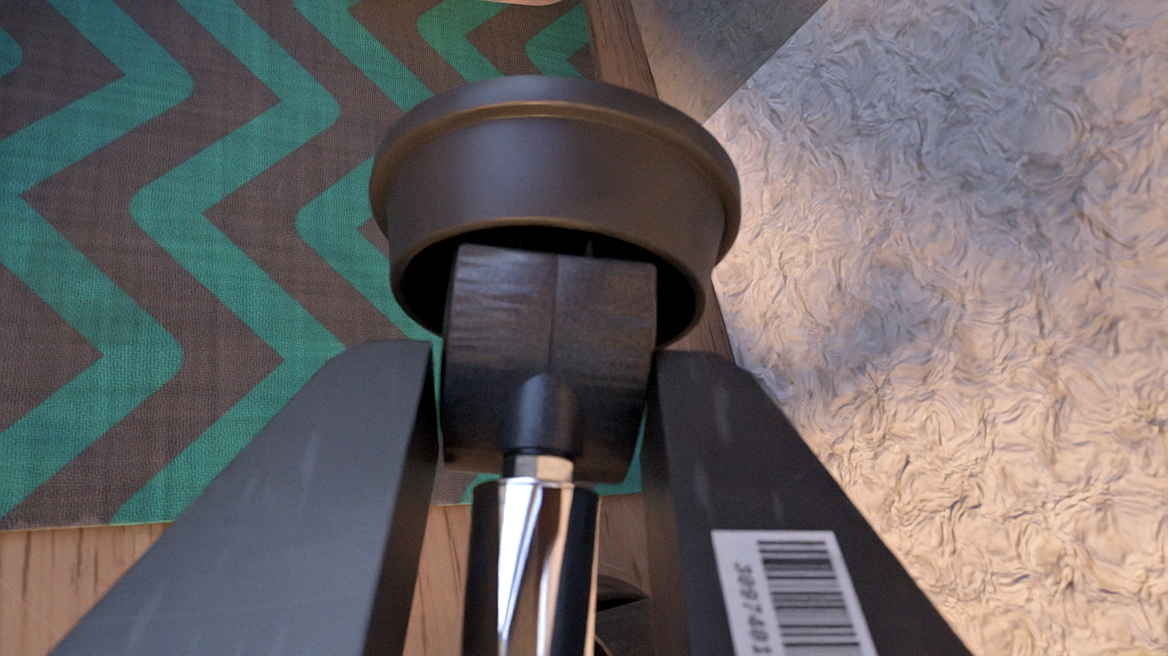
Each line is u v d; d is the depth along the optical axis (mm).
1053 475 196
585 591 110
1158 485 176
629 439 127
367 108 261
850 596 94
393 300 238
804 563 97
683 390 121
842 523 103
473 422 125
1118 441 183
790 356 273
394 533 102
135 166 218
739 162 293
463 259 123
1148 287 177
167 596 90
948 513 222
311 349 221
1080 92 189
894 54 234
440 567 216
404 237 136
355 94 261
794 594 93
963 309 217
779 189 276
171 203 219
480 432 126
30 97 212
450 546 220
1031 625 201
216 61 242
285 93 249
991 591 211
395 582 104
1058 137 194
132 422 193
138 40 233
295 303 224
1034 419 200
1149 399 177
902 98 232
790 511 104
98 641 85
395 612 105
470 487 227
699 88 313
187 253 215
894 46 234
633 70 333
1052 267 196
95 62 224
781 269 276
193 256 216
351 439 110
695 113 315
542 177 125
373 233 244
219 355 209
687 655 89
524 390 122
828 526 102
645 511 132
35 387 186
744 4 290
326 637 87
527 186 125
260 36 253
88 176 211
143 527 187
